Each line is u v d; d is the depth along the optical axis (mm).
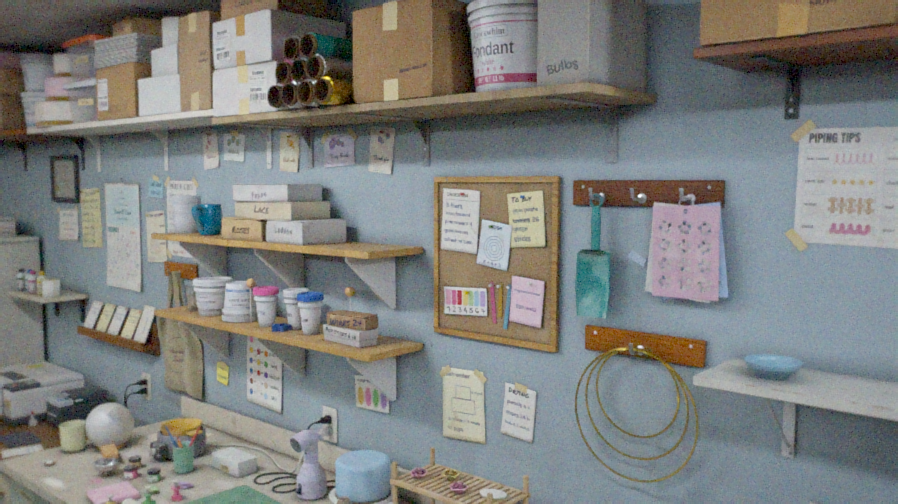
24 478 2526
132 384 3324
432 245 2233
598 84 1559
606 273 1837
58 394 3492
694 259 1684
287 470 2562
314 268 2585
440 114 2049
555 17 1589
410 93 1838
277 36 2177
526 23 1691
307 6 2289
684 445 1770
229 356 2950
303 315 2384
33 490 2483
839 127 1513
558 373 1980
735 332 1675
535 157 1981
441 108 1882
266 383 2801
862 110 1485
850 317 1524
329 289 2543
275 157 2681
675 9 1713
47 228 3944
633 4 1679
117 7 2774
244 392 2902
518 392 2066
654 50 1751
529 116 1984
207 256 2851
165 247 3195
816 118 1539
